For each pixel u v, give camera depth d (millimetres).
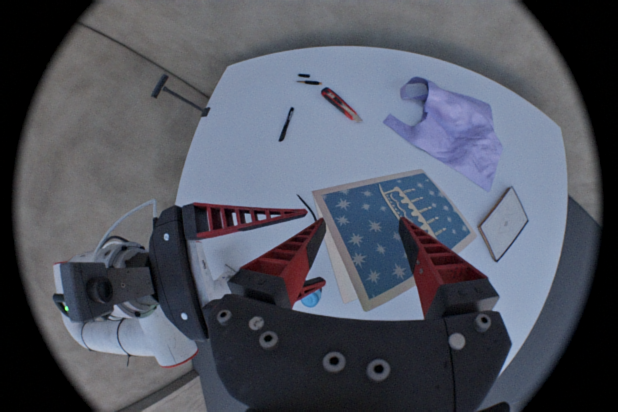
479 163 305
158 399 835
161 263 98
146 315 93
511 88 286
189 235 110
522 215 231
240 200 596
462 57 358
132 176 1001
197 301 104
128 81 633
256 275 78
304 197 506
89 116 442
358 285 113
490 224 284
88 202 614
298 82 550
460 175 345
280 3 402
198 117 1484
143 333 126
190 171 748
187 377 1650
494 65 268
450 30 273
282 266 90
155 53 643
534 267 193
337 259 167
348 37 556
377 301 105
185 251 112
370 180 188
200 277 115
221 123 687
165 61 778
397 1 269
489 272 282
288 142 541
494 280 270
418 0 223
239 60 868
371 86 450
